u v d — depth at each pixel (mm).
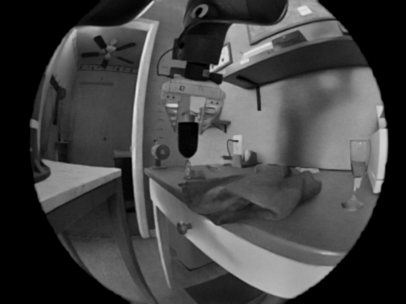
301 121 597
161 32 1210
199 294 518
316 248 89
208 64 272
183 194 282
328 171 441
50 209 73
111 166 2544
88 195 172
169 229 970
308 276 82
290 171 289
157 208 556
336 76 429
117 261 685
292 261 109
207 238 236
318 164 525
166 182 377
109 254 731
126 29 1511
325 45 313
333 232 102
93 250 687
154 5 1115
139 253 864
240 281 621
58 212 90
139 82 1132
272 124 727
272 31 644
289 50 417
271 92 725
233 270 178
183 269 762
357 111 367
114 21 146
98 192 204
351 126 398
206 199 209
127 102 2730
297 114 612
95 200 190
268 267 131
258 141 799
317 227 126
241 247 172
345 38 212
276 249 123
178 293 512
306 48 373
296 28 539
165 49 1250
